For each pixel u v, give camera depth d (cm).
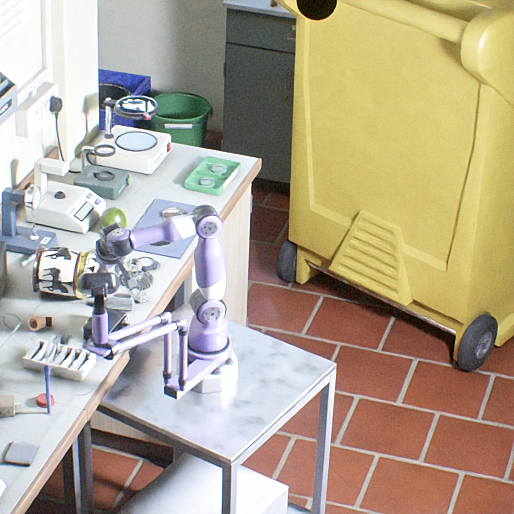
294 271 518.8
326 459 374.0
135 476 427.4
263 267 531.6
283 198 576.4
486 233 457.0
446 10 427.3
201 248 332.1
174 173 424.5
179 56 611.6
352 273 490.6
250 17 542.1
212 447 329.1
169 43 610.0
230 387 349.2
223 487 331.2
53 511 411.7
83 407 327.2
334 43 462.0
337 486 427.8
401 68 447.7
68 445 318.5
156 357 358.4
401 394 468.9
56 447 314.2
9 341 347.8
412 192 464.7
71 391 332.0
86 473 358.2
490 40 406.8
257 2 542.6
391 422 455.6
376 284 485.1
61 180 417.9
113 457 434.5
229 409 341.7
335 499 422.7
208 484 377.5
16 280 371.2
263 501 372.7
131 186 416.6
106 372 339.1
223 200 412.0
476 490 428.4
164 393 334.7
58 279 357.0
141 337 313.1
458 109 439.0
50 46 409.2
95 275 302.3
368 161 472.3
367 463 437.7
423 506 421.3
